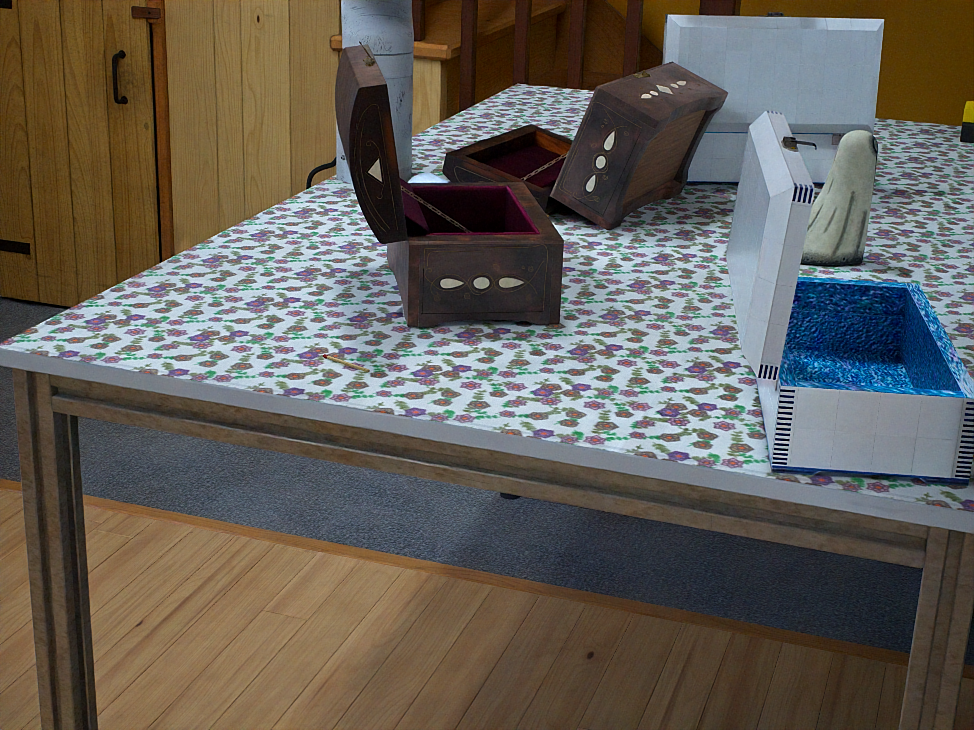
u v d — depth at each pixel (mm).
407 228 1479
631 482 1222
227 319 1474
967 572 1152
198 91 3627
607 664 2410
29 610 2505
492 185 1654
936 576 1162
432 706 2282
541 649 2445
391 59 1932
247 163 3648
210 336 1427
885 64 4016
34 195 3837
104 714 2234
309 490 2969
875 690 2365
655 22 4176
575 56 3314
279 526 2820
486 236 1462
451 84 3492
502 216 1657
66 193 3804
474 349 1418
